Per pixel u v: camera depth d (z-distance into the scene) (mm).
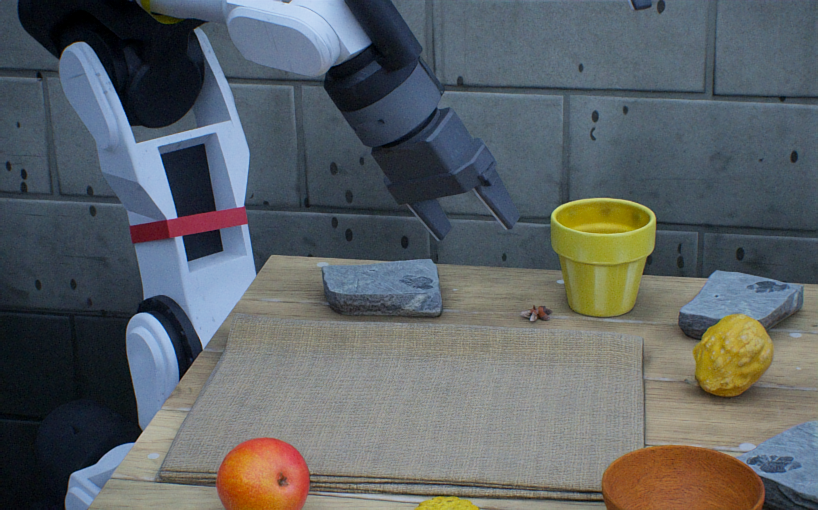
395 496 1322
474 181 1512
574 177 2398
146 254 2028
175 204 2015
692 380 1502
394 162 1540
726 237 2389
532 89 2363
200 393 1495
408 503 1311
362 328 1571
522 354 1535
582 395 1466
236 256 2024
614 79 2329
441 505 1281
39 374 2711
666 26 2286
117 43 1964
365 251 2509
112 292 2624
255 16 1445
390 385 1492
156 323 1984
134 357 2023
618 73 2325
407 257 2500
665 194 2382
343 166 2462
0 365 2719
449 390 1480
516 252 2463
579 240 1587
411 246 2491
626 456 1266
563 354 1530
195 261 2030
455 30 2346
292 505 1249
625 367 1511
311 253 2528
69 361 2691
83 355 2675
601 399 1457
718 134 2332
